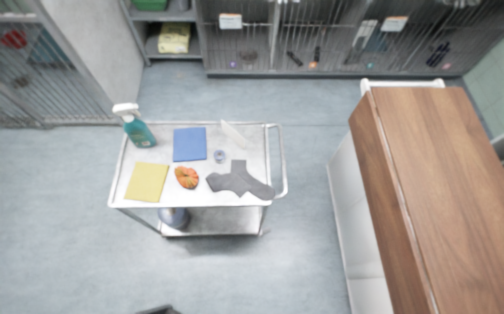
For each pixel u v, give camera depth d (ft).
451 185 3.389
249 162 3.872
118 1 6.560
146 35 8.464
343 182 5.452
